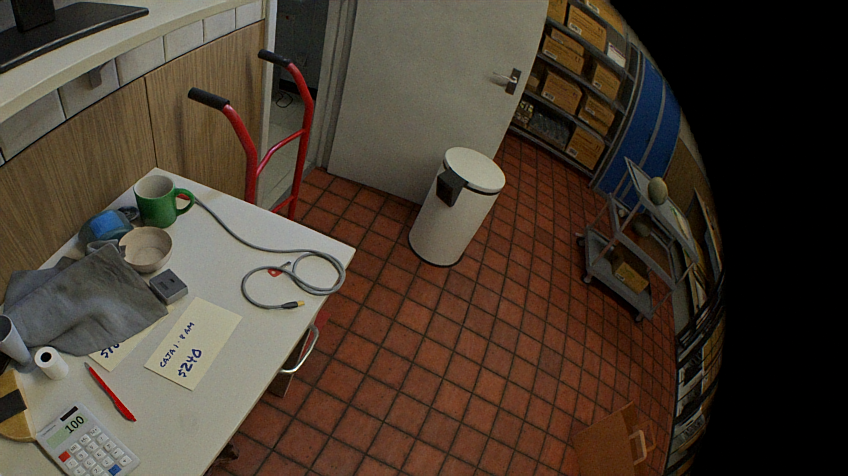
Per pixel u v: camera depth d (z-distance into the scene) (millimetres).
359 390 1662
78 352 711
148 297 768
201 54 886
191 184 955
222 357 715
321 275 807
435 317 1846
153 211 825
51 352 659
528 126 2599
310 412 1618
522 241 2125
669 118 1236
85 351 713
